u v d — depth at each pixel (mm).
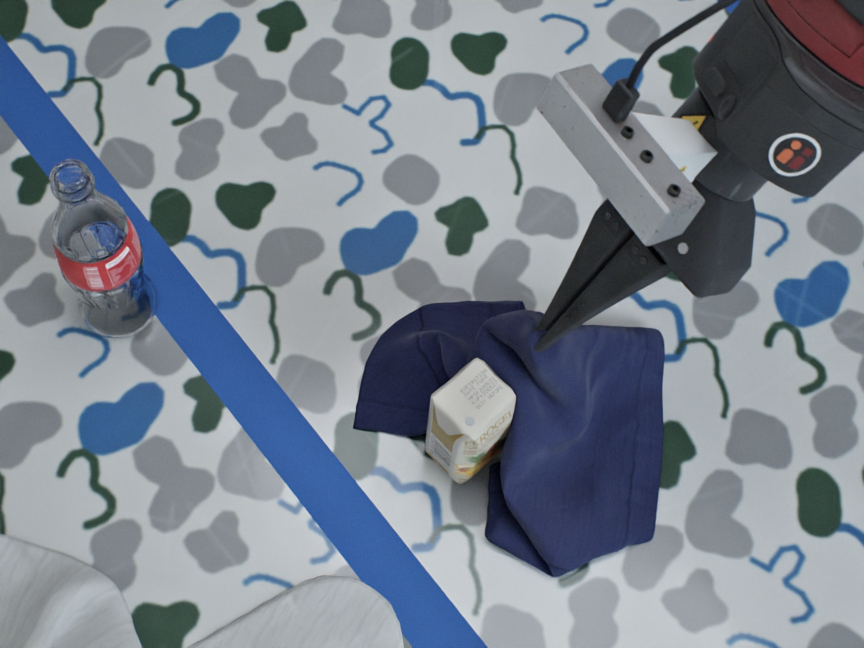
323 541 879
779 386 931
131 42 1030
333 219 974
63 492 887
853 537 890
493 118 1012
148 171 985
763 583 876
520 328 814
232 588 865
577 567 866
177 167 987
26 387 916
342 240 967
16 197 974
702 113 685
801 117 623
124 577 866
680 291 958
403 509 889
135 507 884
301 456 901
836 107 618
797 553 884
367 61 1029
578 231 975
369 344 935
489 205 982
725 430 917
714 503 896
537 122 1011
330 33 1038
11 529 876
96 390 916
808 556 884
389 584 869
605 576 875
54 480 890
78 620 850
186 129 1000
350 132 1003
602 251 754
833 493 902
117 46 1028
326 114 1009
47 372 920
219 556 873
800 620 867
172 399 915
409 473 899
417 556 877
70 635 847
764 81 628
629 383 913
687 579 875
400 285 954
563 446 866
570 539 861
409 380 917
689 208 621
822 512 896
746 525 891
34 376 919
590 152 641
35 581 858
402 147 999
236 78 1019
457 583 870
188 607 859
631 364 912
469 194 985
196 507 886
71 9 1040
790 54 622
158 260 956
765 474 906
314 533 881
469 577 872
